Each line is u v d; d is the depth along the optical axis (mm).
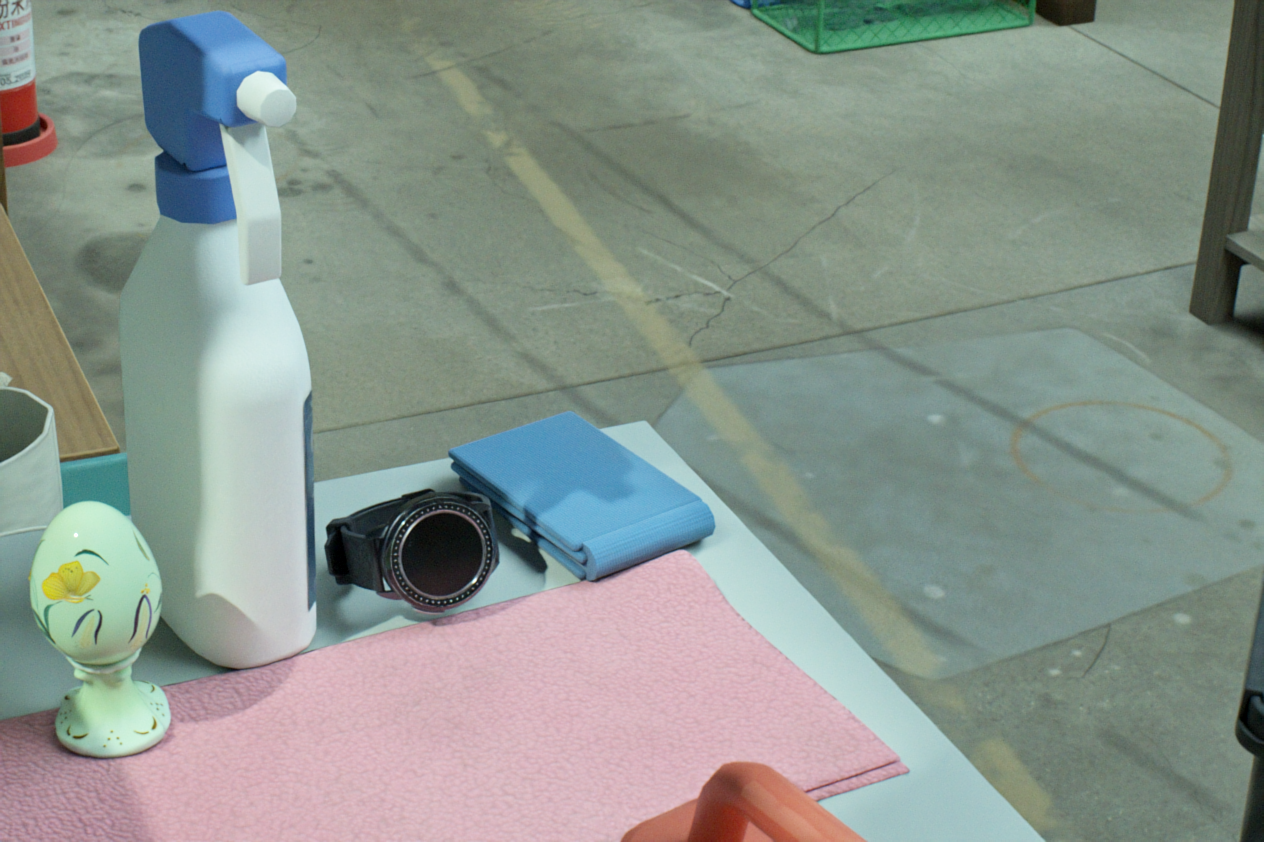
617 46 3794
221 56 732
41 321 1963
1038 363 2688
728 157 3327
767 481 2443
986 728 2002
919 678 2083
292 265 2989
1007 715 2020
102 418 1798
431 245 3045
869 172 3266
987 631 2153
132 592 739
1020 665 2095
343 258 3009
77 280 2949
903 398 2615
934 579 2246
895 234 3058
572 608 848
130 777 751
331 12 3974
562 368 2705
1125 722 1997
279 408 777
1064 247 3006
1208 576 2224
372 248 3038
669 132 3423
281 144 3393
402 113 3509
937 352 2724
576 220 3117
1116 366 2674
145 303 797
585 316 2837
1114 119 3455
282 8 3998
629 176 3263
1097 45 3785
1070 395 2608
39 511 1235
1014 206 3141
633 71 3678
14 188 3241
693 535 882
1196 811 1863
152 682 809
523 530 900
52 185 3250
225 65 727
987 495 2400
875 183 3227
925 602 2207
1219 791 1887
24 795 740
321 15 3959
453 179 3260
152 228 3106
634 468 918
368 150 3367
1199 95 3552
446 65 3711
